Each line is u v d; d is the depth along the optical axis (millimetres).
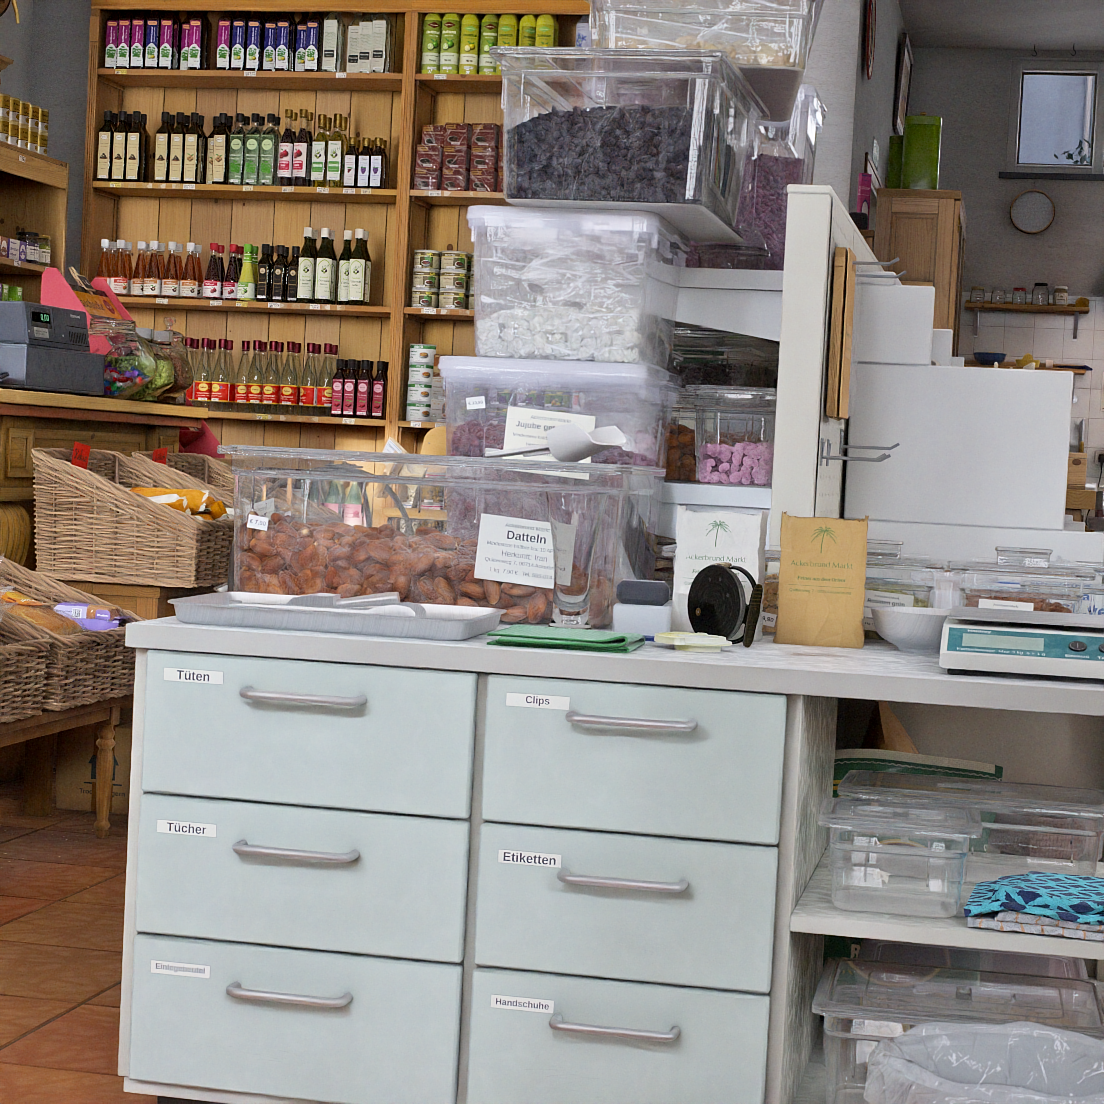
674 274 3517
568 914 2464
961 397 3441
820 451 3085
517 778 2471
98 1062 3005
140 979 2567
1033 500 3424
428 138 8568
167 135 8713
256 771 2532
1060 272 11621
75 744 5013
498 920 2480
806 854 2596
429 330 8795
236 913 2541
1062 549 3418
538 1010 2473
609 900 2454
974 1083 2333
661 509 3541
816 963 2847
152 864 2560
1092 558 3409
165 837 2556
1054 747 3384
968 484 3443
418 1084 2504
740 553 2746
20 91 9038
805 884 2608
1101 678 2379
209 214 8963
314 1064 2528
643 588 2667
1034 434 3421
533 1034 2476
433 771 2490
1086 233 11589
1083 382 11612
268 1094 2542
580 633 2583
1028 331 11660
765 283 3488
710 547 2755
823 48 8467
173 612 4947
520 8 8392
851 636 2723
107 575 4834
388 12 8509
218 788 2541
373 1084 2515
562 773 2460
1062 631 2460
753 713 2416
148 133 9005
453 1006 2493
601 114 3047
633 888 2413
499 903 2479
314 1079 2528
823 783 2784
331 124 8699
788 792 2432
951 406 3445
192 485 5254
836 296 3073
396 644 2491
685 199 3036
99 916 3919
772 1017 2443
